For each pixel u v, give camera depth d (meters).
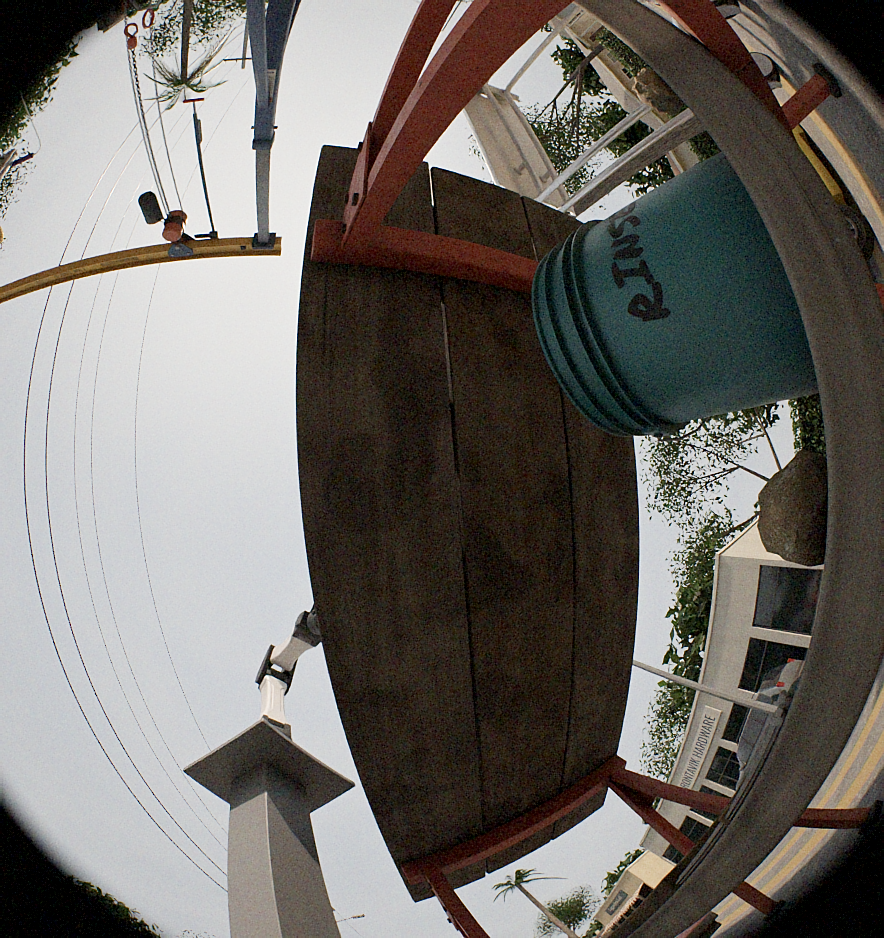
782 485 0.118
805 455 0.113
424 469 0.482
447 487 0.495
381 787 0.400
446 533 0.490
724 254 0.142
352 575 0.427
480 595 0.506
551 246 0.645
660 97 0.141
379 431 0.458
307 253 0.423
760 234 0.115
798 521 0.101
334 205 0.443
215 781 0.314
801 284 0.062
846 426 0.056
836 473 0.060
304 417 0.416
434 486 0.487
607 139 0.537
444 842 0.428
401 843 0.391
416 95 0.135
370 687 0.419
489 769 0.489
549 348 0.311
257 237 1.929
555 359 0.311
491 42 0.081
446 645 0.476
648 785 0.472
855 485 0.053
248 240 1.911
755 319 0.146
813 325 0.062
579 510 0.607
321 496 0.419
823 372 0.062
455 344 0.518
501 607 0.521
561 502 0.588
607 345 0.256
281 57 0.610
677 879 0.101
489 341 0.547
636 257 0.202
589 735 0.610
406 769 0.423
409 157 0.200
